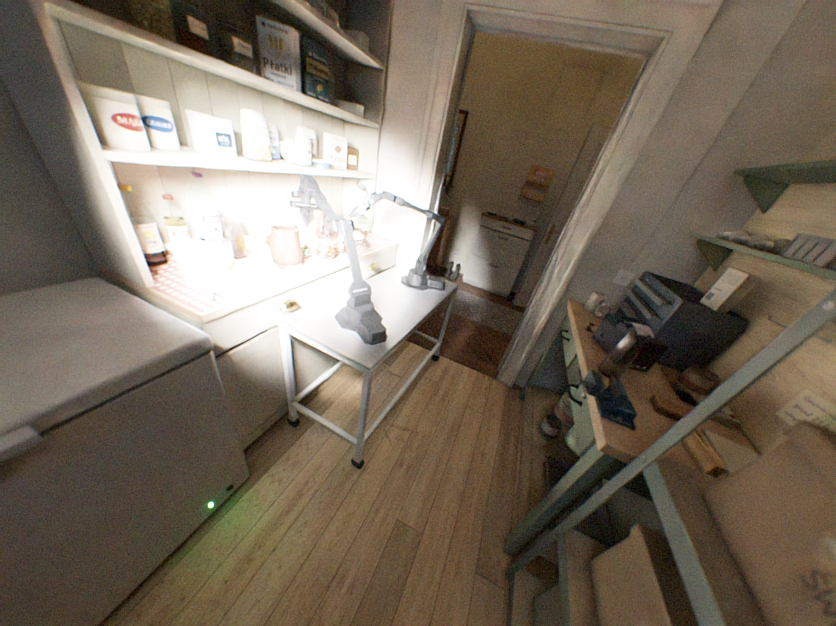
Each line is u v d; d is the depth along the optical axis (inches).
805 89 39.92
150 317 29.32
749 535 17.13
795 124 41.67
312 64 44.68
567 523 32.06
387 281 62.67
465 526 47.82
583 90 105.34
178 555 36.76
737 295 39.75
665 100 44.69
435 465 56.11
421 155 62.35
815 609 13.35
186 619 32.45
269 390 48.07
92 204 28.79
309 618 34.73
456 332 103.13
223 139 37.03
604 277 60.78
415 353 86.32
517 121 117.14
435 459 57.24
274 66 40.06
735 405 36.94
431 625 36.69
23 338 23.68
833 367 28.53
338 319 44.67
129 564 30.54
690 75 43.31
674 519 19.44
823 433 15.77
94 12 22.51
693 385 40.65
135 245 30.27
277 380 49.10
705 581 16.07
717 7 38.87
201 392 30.90
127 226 29.08
